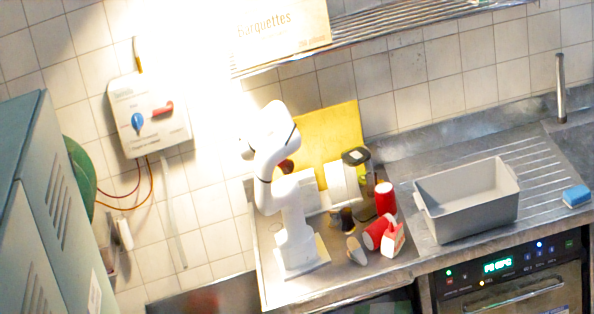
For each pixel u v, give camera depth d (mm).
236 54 2860
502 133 3659
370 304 3335
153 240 3388
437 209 3270
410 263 3029
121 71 3004
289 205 2975
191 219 3404
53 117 1986
